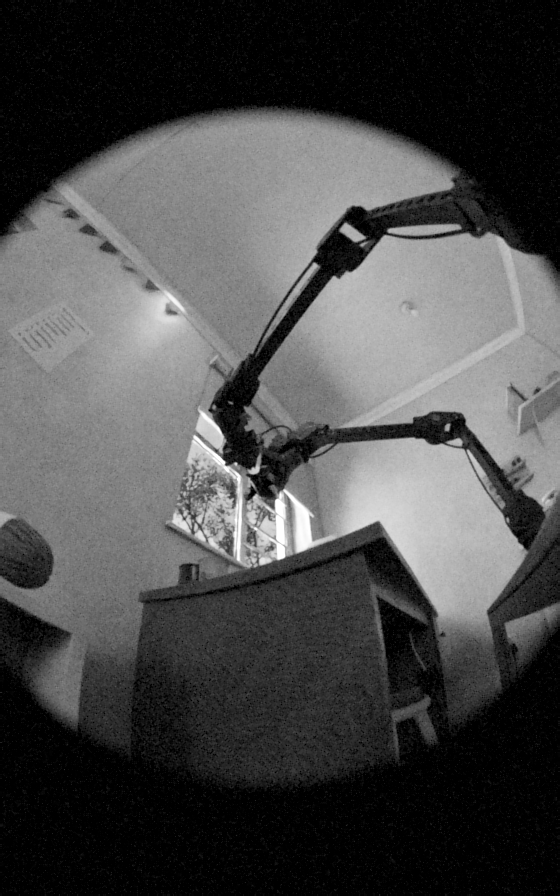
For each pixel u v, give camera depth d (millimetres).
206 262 1302
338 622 248
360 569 276
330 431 816
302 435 798
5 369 420
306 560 318
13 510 357
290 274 1371
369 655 201
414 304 1437
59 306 637
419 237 235
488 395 1397
